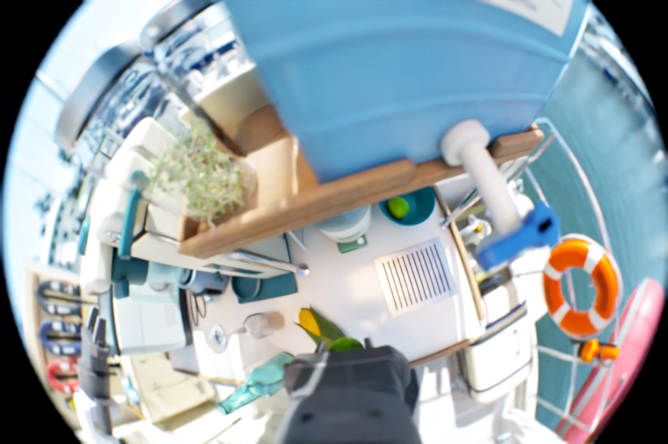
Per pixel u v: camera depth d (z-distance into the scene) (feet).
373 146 0.358
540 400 1.253
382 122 0.301
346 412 0.201
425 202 1.394
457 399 2.693
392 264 1.377
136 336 0.805
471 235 1.882
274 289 1.428
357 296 1.359
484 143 0.350
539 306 2.537
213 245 0.484
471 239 1.909
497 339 2.149
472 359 2.259
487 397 1.770
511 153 0.424
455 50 0.166
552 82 0.171
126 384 1.307
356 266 1.432
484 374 1.997
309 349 1.287
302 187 0.515
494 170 0.305
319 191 0.417
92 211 0.366
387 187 0.448
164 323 1.175
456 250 1.308
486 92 0.243
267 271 1.206
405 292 1.293
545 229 0.187
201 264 0.735
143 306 1.018
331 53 0.168
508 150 0.394
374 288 1.354
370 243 1.466
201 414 2.692
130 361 1.701
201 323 1.514
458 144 0.340
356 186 0.411
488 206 0.323
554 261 1.621
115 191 0.283
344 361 0.454
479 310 1.078
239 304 1.508
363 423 0.178
